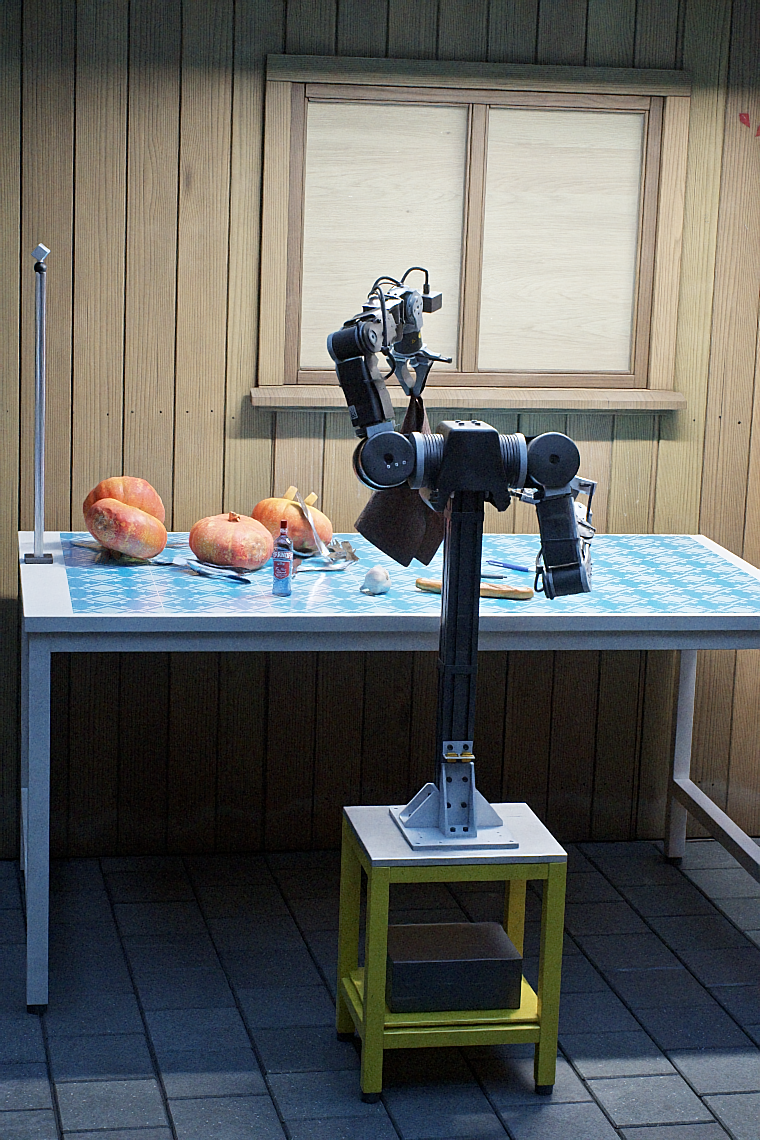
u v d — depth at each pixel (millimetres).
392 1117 4217
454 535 4227
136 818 5590
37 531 4956
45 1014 4627
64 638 4482
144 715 5543
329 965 4949
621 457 5654
